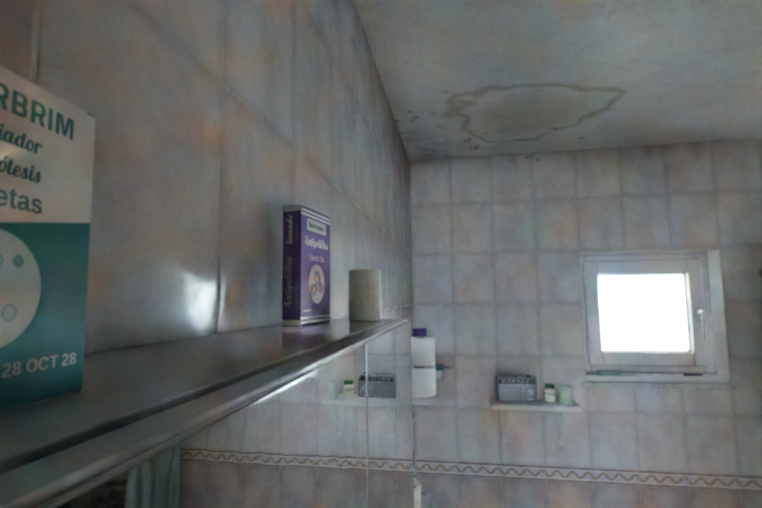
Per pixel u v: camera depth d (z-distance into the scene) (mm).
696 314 2124
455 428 2201
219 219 441
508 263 2229
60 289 151
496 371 2193
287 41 638
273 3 591
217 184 437
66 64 269
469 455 2179
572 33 1234
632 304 2217
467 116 1794
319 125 778
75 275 158
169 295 360
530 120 1843
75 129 159
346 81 991
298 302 519
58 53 264
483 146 2156
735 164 2096
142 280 329
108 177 300
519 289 2209
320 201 772
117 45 311
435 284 2281
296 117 665
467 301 2246
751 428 1989
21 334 136
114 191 305
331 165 851
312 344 313
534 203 2234
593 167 2202
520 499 2122
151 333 337
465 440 2188
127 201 316
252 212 511
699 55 1356
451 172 2318
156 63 352
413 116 1787
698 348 2118
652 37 1258
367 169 1202
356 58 1101
